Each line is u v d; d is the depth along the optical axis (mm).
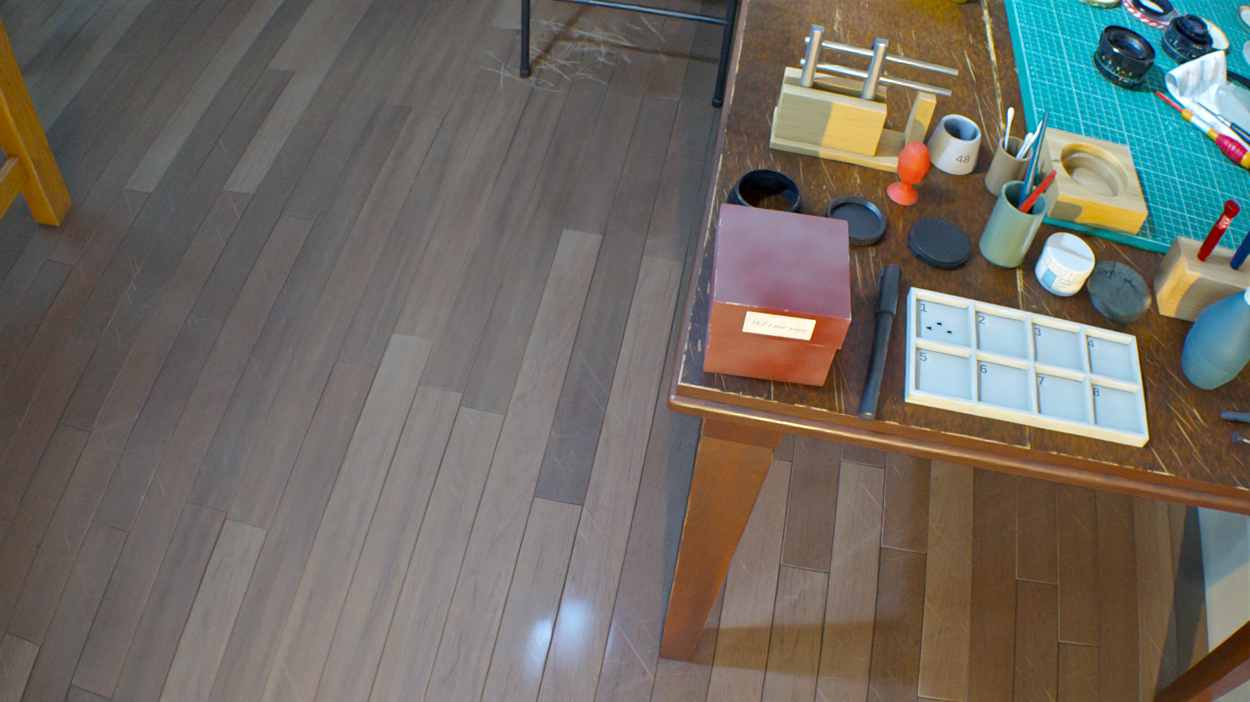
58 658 1292
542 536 1463
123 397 1553
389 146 1905
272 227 1775
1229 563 1385
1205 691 1193
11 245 1733
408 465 1516
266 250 1744
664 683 1346
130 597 1359
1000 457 702
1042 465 699
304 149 1895
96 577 1371
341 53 2071
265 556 1416
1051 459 696
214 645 1331
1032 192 716
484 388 1601
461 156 1895
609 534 1470
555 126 1955
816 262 673
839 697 1343
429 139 1920
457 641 1364
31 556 1379
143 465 1485
